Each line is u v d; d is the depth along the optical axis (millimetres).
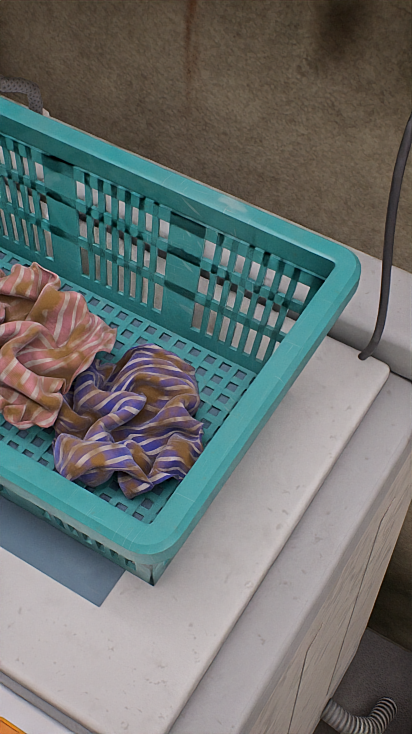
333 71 790
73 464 701
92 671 663
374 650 1545
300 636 725
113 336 761
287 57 805
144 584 698
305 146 867
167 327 823
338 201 895
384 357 814
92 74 954
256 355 787
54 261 850
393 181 665
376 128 808
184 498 570
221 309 772
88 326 761
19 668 664
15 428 769
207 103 896
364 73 774
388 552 1150
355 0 730
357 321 803
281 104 847
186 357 808
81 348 740
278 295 728
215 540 718
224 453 587
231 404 781
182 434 753
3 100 773
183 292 784
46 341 755
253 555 711
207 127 919
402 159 655
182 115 926
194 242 741
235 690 677
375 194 863
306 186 903
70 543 716
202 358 807
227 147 924
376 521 850
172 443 736
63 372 743
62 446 716
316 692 1125
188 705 671
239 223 703
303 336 637
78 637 676
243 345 785
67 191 783
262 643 696
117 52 912
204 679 681
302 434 769
